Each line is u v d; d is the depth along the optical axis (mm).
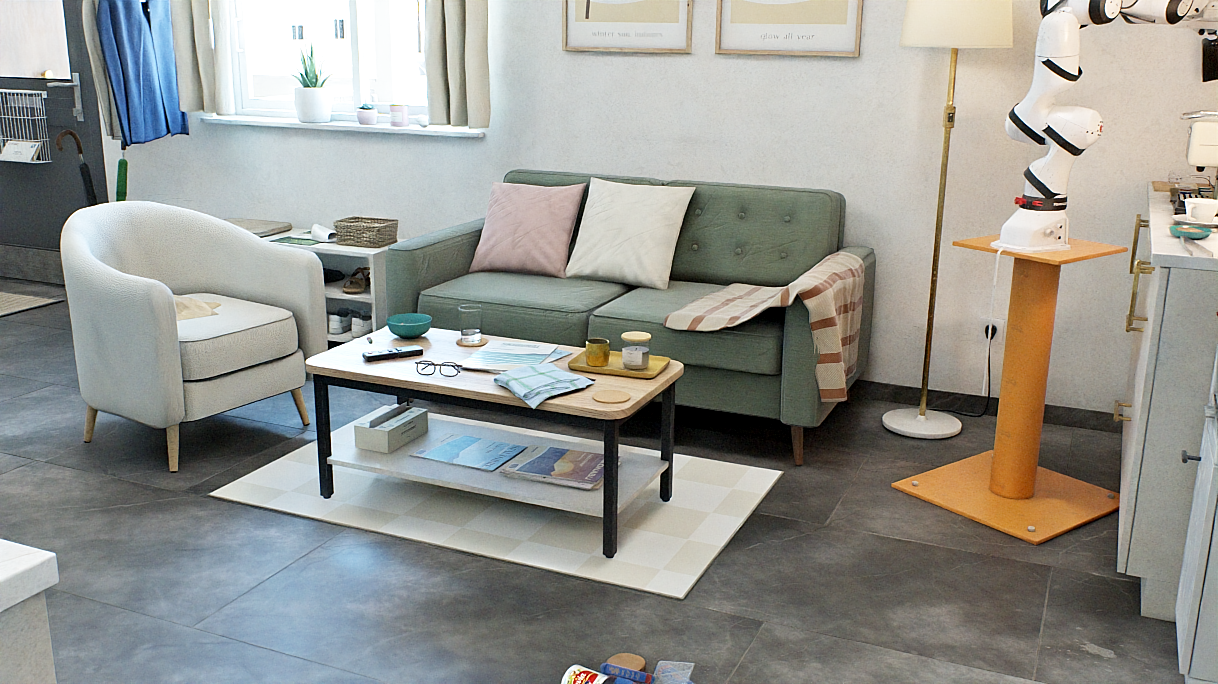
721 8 4228
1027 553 3095
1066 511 3334
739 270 4179
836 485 3538
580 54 4509
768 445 3868
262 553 3054
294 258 3852
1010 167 3957
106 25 4832
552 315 3873
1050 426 4076
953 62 3717
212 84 5038
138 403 3510
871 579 2942
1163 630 2707
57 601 2793
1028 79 3867
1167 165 3757
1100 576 2969
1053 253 3145
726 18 4234
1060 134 3124
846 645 2628
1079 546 3139
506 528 3203
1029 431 3359
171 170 5516
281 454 3748
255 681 2464
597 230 4216
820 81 4152
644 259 4115
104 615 2730
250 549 3076
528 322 3913
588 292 4053
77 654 2562
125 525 3214
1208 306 2549
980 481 3547
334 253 4809
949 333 4179
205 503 3365
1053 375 4064
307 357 3918
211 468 3626
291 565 2988
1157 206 3230
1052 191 3179
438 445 3441
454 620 2722
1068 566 3022
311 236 5027
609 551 3020
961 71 3948
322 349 3934
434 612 2758
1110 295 3924
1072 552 3103
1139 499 2708
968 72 3940
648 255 4118
